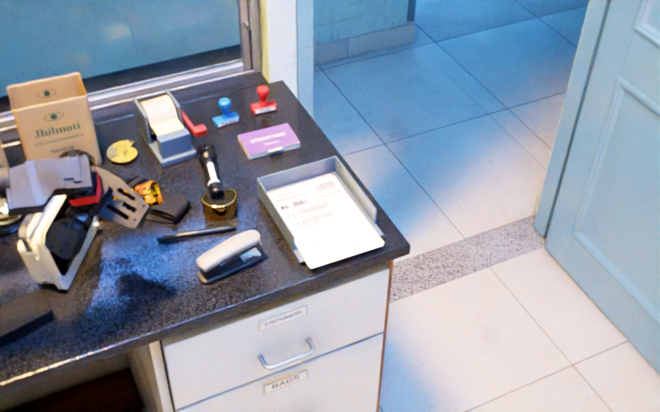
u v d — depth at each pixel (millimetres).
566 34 3907
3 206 1418
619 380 2384
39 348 1246
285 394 1581
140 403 2070
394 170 3089
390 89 3505
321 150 1637
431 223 2872
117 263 1385
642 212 2276
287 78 1838
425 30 3897
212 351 1395
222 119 1682
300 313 1440
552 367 2413
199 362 1398
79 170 1100
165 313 1305
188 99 1759
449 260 2736
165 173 1569
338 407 1703
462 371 2392
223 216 1461
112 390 2097
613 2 2153
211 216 1461
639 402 2328
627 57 2161
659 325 2327
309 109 1922
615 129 2292
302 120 1713
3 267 1371
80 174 1099
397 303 2585
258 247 1413
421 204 2946
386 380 2360
